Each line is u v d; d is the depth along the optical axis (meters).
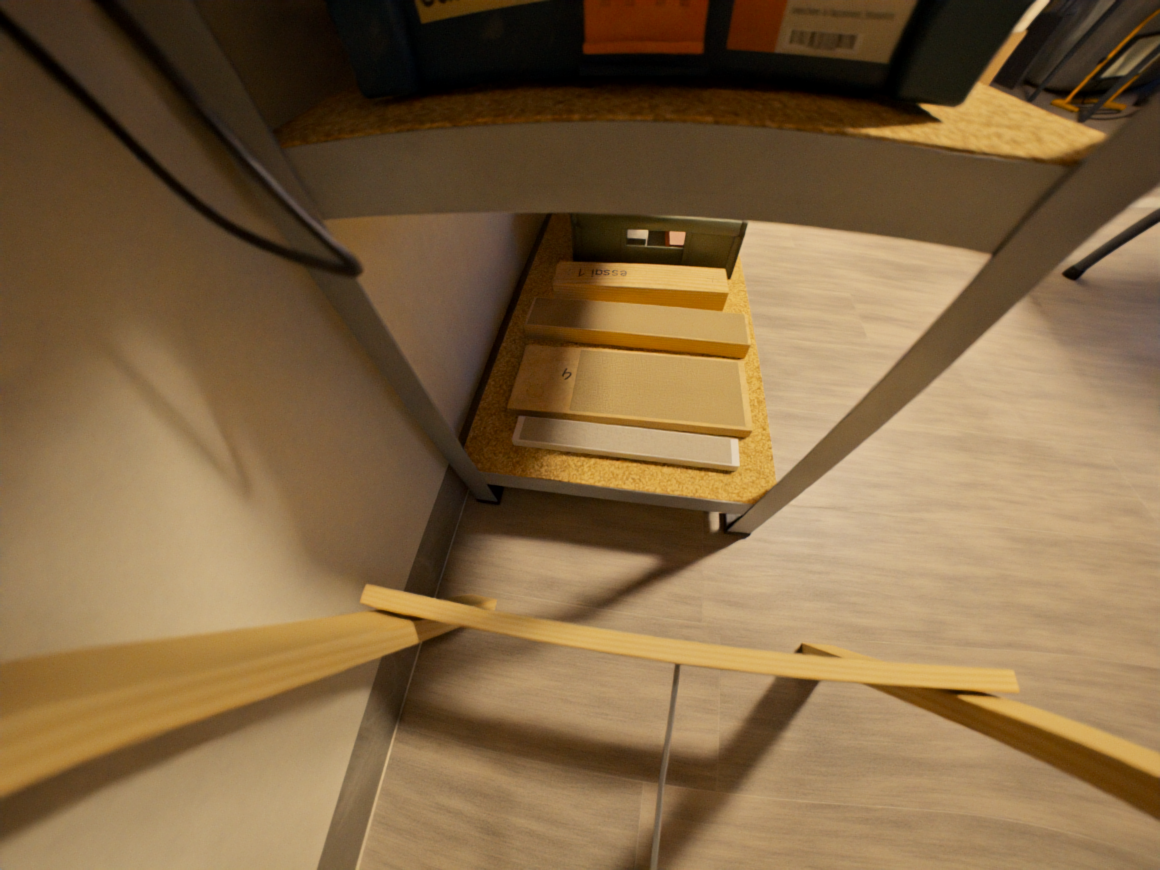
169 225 0.156
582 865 0.350
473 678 0.459
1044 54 1.841
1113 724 0.363
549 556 0.538
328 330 0.276
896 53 0.123
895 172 0.129
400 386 0.330
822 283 0.830
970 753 0.365
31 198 0.111
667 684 0.443
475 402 0.587
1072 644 0.409
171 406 0.172
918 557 0.495
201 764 0.191
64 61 0.113
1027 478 0.541
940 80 0.121
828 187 0.141
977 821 0.332
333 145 0.156
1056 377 0.650
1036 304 0.773
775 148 0.133
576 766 0.403
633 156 0.146
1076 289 0.801
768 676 0.437
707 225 0.572
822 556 0.509
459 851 0.362
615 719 0.426
